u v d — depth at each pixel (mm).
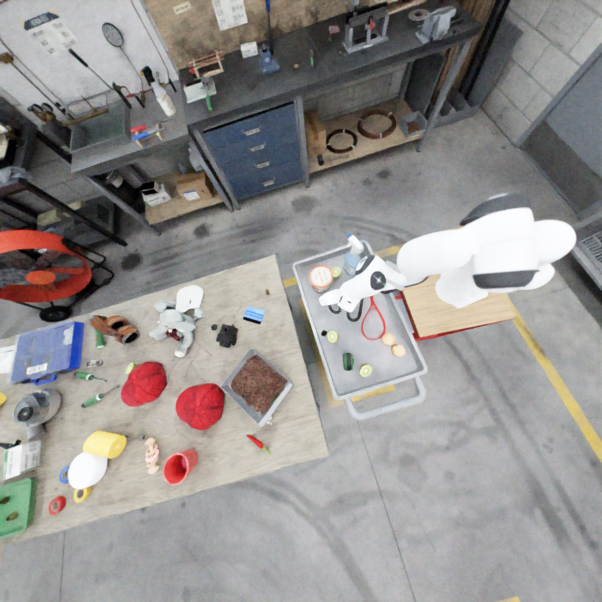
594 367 1522
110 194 1811
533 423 1469
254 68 1583
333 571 1368
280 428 936
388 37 1499
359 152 2150
